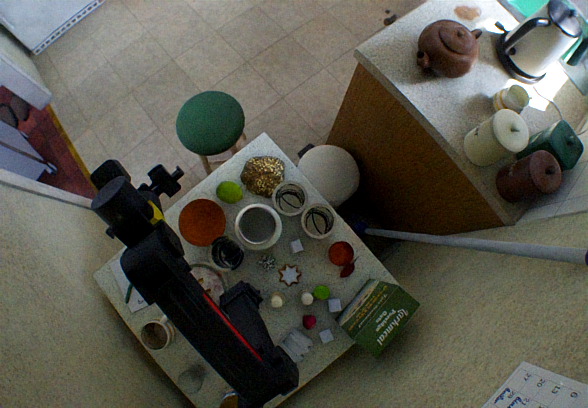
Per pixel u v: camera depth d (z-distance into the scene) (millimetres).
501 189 707
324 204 799
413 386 505
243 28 1810
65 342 582
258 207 750
